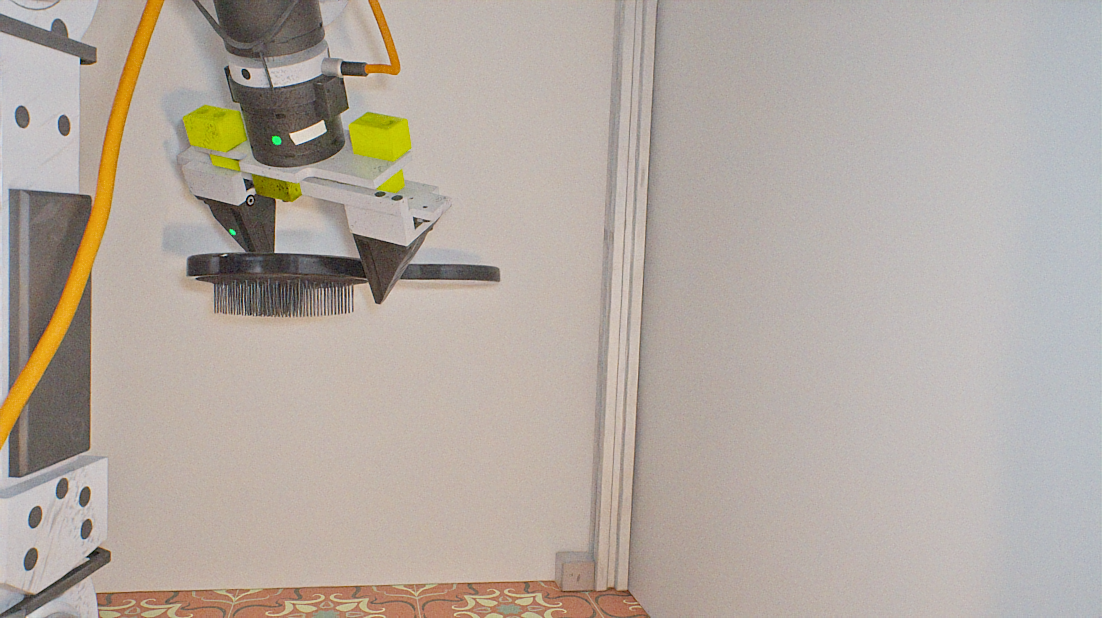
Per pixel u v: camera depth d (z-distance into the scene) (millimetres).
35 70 270
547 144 788
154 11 327
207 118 561
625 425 785
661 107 753
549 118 788
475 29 771
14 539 260
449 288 777
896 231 419
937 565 381
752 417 561
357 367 765
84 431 295
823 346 480
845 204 463
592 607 751
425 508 783
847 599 448
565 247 796
